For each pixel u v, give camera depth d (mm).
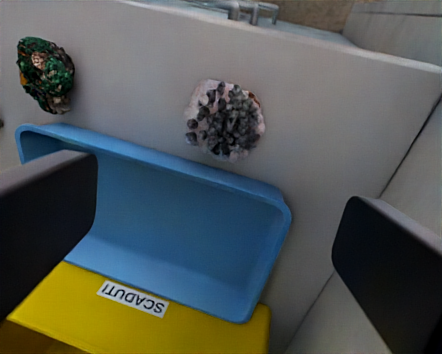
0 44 291
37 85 265
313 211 292
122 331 323
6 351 420
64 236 62
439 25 254
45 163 57
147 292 369
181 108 273
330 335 286
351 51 214
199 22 231
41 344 498
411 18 328
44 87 255
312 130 250
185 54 246
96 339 311
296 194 287
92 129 314
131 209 359
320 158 262
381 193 264
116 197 356
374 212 65
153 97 275
